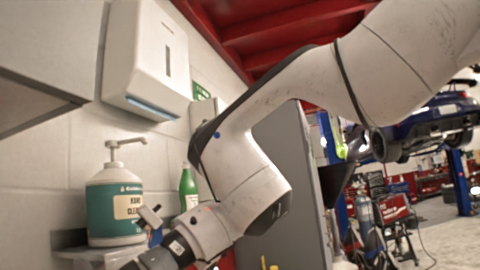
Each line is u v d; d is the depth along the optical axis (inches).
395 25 8.17
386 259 83.32
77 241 18.78
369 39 8.86
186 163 35.28
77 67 9.75
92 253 15.29
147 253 14.25
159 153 33.68
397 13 8.16
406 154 232.56
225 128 13.88
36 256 15.18
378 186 381.95
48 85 8.32
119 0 27.65
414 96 8.65
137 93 25.72
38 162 17.32
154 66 27.30
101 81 25.79
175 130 38.79
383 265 84.46
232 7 55.63
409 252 121.19
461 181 195.23
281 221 47.62
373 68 8.75
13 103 8.91
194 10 49.04
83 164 21.65
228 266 45.37
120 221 18.20
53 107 10.06
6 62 6.71
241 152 13.96
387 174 401.46
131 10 26.42
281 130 51.32
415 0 7.76
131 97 25.78
